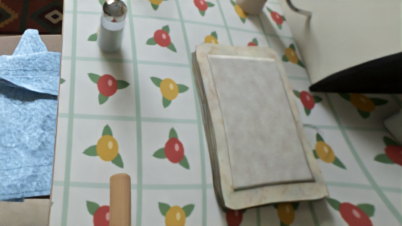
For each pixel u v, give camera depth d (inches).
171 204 13.29
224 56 15.44
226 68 15.10
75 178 14.31
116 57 16.91
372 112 13.91
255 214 12.38
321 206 12.05
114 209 12.05
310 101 14.56
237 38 16.92
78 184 14.18
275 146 12.90
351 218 11.73
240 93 14.39
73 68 16.83
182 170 13.92
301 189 11.83
